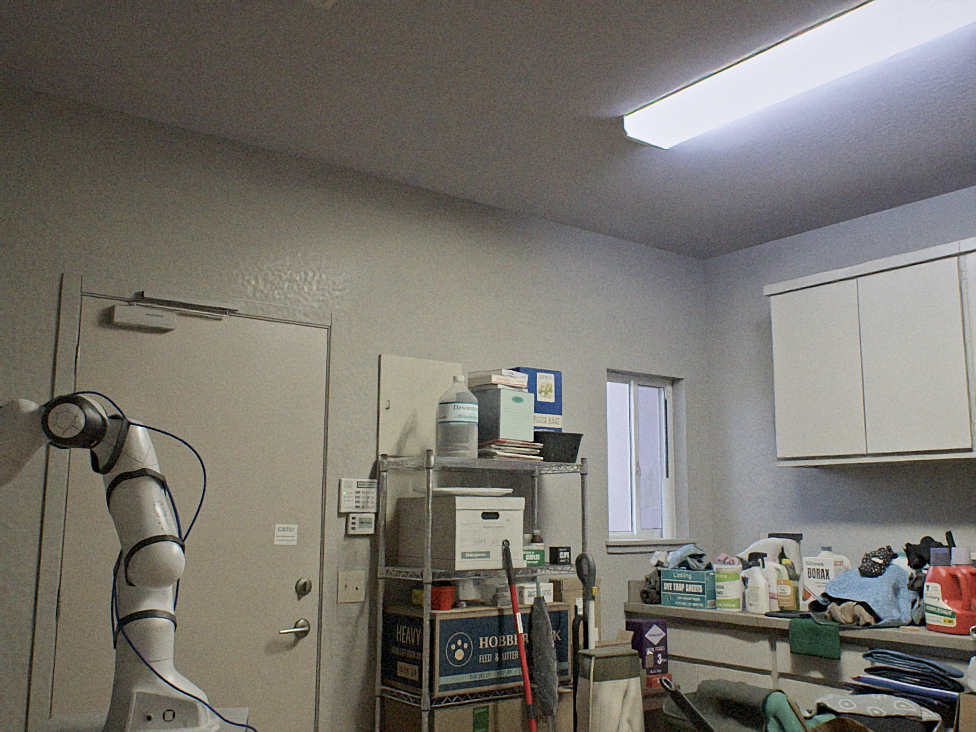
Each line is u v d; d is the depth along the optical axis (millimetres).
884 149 3525
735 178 3836
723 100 2950
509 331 4164
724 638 3933
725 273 4932
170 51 2796
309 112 3220
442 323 3944
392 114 3234
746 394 4745
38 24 2642
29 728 2806
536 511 4052
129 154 3218
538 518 4132
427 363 3852
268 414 3415
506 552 3460
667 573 4225
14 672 2808
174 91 3061
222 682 3190
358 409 3645
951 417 3558
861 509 4174
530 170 3756
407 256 3877
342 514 3546
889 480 4081
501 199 4103
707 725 1637
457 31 2676
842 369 3953
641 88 3030
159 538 1824
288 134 3407
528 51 2790
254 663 3266
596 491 4367
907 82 2978
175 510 1894
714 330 4953
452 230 4039
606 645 3893
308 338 3553
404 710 3384
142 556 1797
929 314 3669
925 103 3130
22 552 2862
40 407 1866
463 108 3184
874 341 3847
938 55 2802
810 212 4263
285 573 3378
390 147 3525
